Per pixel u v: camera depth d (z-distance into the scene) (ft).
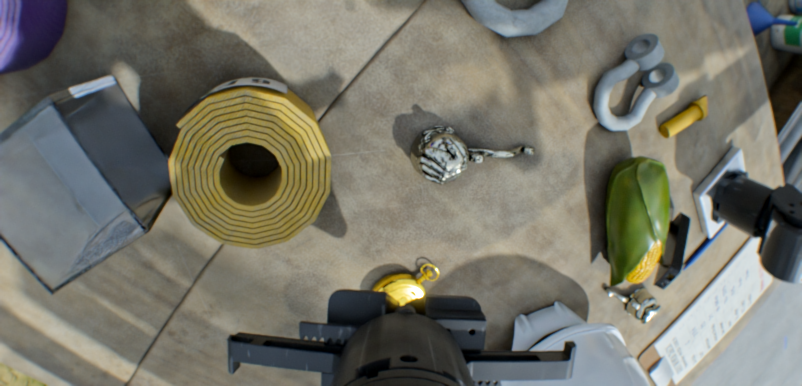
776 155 1.445
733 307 1.877
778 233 1.009
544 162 1.047
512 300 1.233
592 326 1.152
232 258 0.896
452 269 1.104
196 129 0.613
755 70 1.180
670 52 1.026
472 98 0.910
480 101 0.919
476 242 1.089
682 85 1.092
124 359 0.913
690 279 1.575
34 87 0.606
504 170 1.019
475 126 0.942
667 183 0.998
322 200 0.736
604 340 1.129
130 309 0.863
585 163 1.093
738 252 1.631
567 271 1.259
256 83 0.656
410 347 0.427
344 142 0.865
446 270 1.099
